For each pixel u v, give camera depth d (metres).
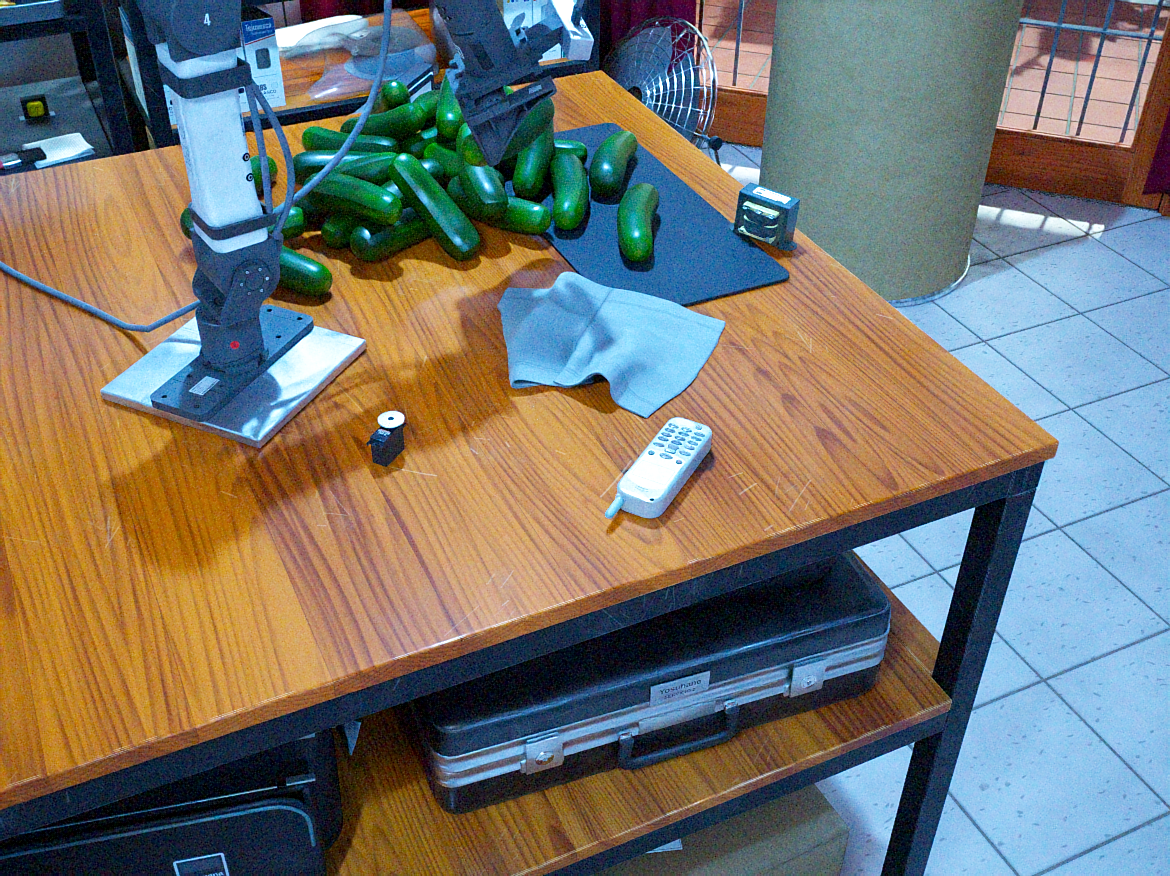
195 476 1.245
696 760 1.442
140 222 1.640
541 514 1.206
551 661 1.357
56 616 1.097
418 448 1.282
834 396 1.357
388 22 1.293
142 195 1.698
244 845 1.227
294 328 1.409
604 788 1.411
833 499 1.226
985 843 2.001
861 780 2.092
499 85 1.349
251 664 1.057
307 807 1.217
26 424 1.307
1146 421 2.860
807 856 1.705
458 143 1.612
